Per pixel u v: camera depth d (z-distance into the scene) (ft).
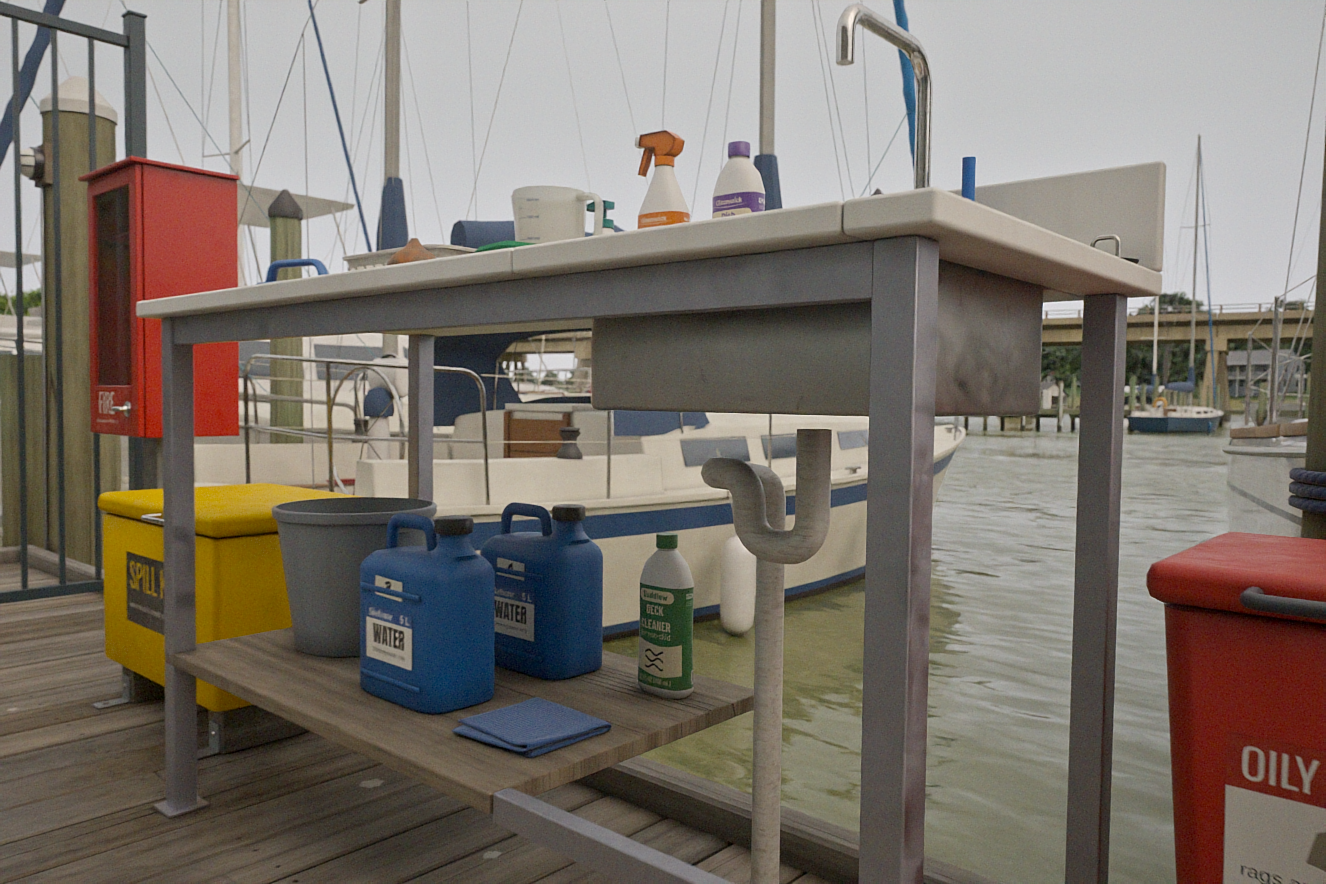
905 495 2.466
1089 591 3.757
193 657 5.455
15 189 9.461
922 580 2.522
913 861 2.546
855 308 2.812
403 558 4.660
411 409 6.755
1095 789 3.761
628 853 3.180
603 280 3.187
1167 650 2.936
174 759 5.563
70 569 12.267
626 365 3.427
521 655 5.179
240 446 20.646
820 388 2.898
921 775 2.562
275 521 6.544
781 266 2.720
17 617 10.335
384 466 15.494
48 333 13.529
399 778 6.127
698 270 2.919
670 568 4.802
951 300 2.964
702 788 5.537
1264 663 2.725
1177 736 2.913
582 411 22.090
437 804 5.740
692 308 2.939
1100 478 3.720
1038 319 3.508
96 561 10.133
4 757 6.425
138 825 5.418
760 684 4.373
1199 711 2.847
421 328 3.887
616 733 4.308
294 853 5.106
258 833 5.338
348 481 22.324
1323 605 2.479
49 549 13.677
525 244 3.858
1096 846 3.764
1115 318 3.670
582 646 5.174
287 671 5.204
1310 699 2.659
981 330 3.138
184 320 5.357
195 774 5.652
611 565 18.520
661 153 5.031
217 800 5.762
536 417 22.705
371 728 4.332
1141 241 3.748
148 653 7.035
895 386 2.477
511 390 26.085
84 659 8.744
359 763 6.367
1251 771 2.768
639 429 20.413
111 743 6.678
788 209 2.567
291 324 4.567
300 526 5.387
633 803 5.786
